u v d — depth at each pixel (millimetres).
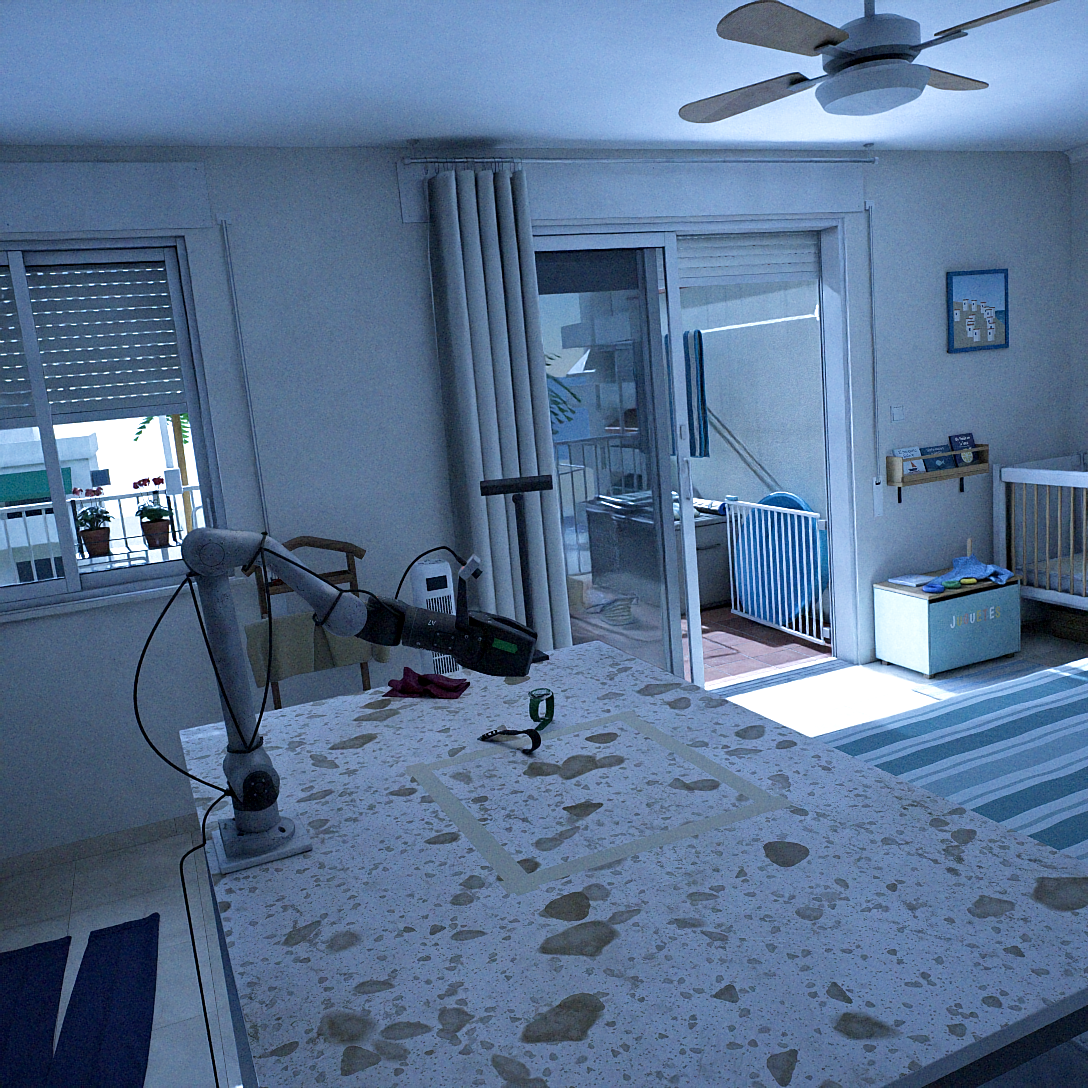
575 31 2601
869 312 4644
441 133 3525
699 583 6186
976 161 4789
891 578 4826
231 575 3650
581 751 1738
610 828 1436
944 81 2517
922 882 1216
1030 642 5007
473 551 3994
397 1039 1013
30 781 3436
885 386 4739
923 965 1054
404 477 3838
